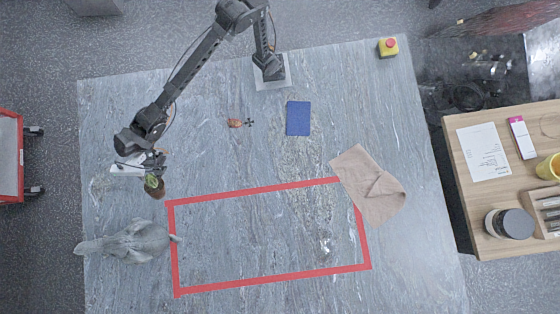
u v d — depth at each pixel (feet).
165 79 4.937
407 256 4.434
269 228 4.523
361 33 8.142
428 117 7.209
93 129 4.811
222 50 8.110
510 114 4.499
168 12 8.314
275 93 4.875
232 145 4.741
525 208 4.252
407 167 4.650
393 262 4.422
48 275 7.208
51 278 7.196
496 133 4.451
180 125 4.805
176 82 3.277
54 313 7.067
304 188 4.616
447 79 6.836
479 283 7.062
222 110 4.838
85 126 4.821
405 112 4.796
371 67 4.929
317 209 4.561
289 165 4.677
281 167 4.674
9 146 6.991
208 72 4.949
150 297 4.383
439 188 4.592
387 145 4.711
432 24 8.158
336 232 4.502
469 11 8.206
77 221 7.407
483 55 5.751
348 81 4.894
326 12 8.258
